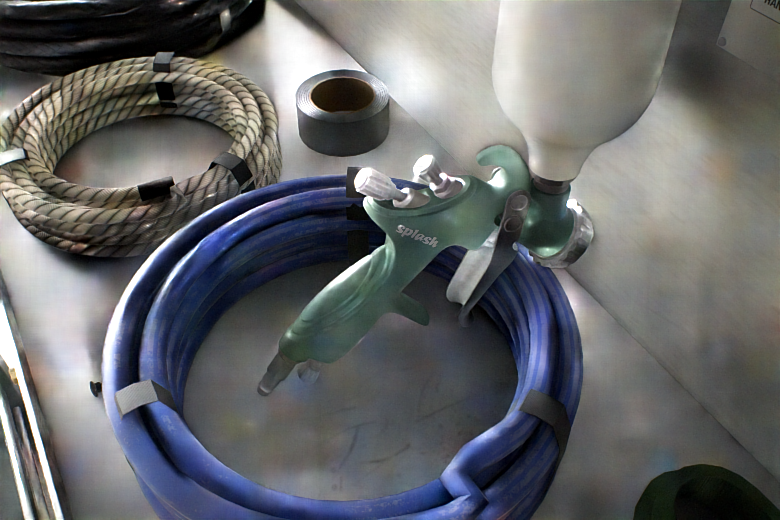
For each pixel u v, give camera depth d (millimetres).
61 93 861
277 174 841
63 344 692
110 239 731
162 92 905
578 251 600
